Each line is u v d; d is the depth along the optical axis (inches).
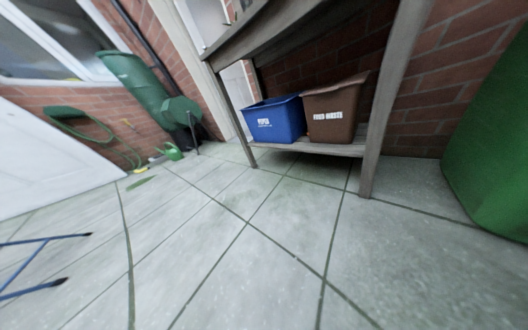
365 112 30.78
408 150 30.67
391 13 22.86
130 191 55.37
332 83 24.14
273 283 18.09
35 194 61.09
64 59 65.56
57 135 59.63
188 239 27.66
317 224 22.84
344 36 26.38
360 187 23.82
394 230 19.80
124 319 20.89
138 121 78.83
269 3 17.06
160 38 60.69
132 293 23.11
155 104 71.44
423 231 19.24
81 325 22.45
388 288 15.82
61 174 62.59
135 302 21.93
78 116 66.90
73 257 33.73
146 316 20.14
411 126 28.17
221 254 23.10
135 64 65.56
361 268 17.27
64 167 62.44
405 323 14.30
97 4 70.12
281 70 36.48
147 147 82.61
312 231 22.08
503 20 20.20
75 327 22.56
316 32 27.00
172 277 22.72
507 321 14.29
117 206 47.65
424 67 23.74
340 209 24.17
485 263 16.74
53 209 58.63
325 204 25.72
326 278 17.21
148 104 70.87
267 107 28.57
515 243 17.86
